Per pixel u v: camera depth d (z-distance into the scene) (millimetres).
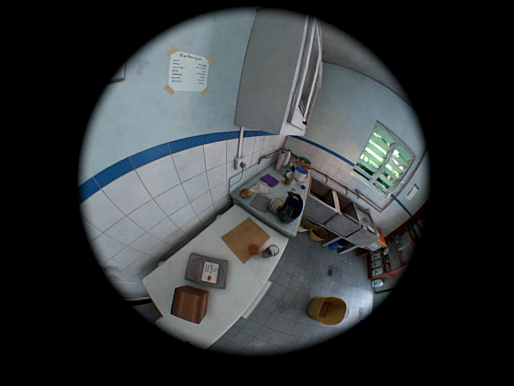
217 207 716
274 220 630
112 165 83
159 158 230
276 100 286
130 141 119
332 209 851
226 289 274
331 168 1144
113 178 93
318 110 893
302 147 1289
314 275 814
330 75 510
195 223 555
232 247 473
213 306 182
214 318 128
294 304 502
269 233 591
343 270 769
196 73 160
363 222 758
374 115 424
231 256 430
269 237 564
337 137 912
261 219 693
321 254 1088
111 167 81
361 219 802
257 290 291
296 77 209
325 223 996
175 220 392
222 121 390
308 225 1442
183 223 453
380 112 340
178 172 324
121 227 122
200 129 323
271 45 136
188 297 143
